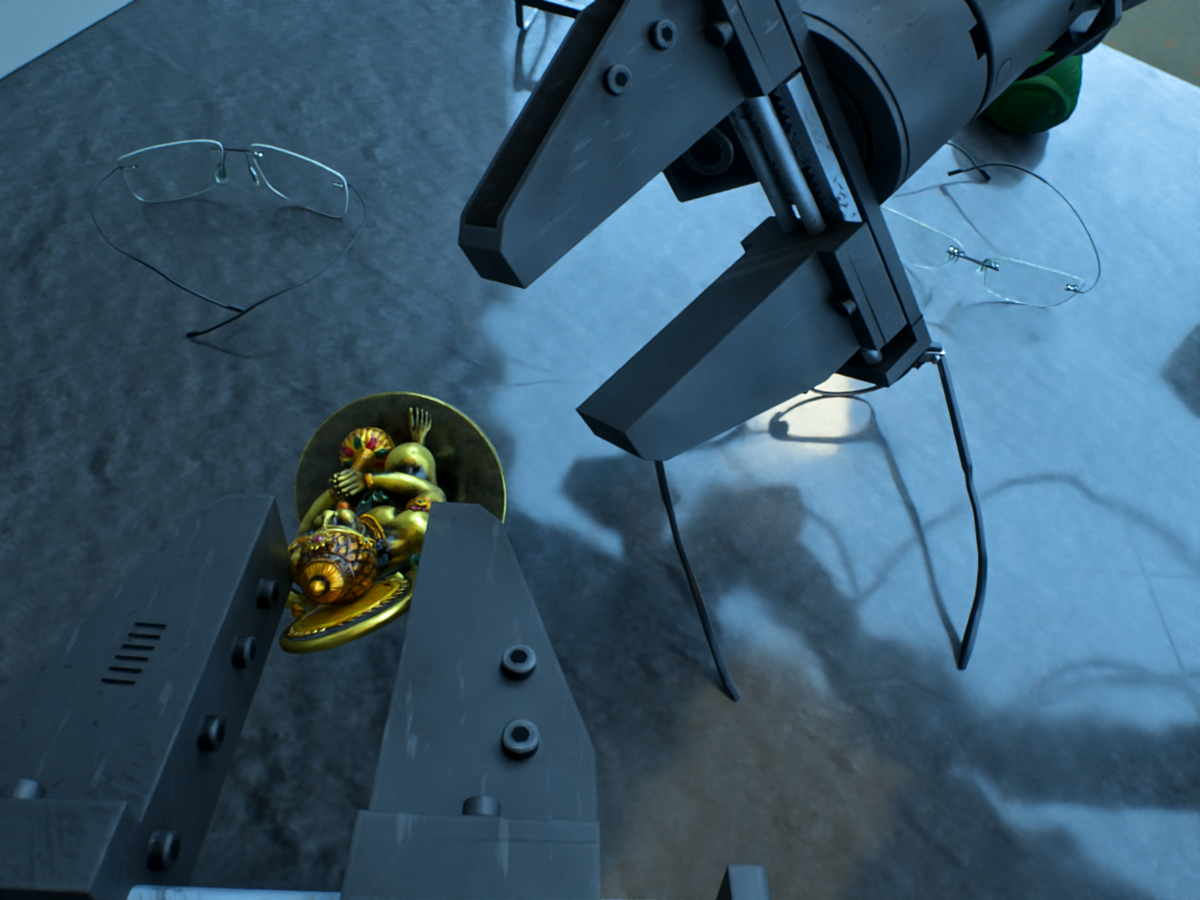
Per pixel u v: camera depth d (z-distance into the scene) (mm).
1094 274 482
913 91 203
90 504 367
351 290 436
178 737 134
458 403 407
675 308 446
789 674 353
